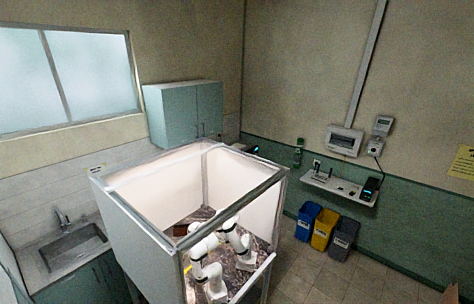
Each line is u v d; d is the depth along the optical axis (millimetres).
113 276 1854
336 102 2390
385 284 2435
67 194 1834
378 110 2165
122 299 2015
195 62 2400
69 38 1583
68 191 1832
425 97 1909
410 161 2138
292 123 2816
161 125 2037
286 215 3418
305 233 2881
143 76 2013
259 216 1795
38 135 1571
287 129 2893
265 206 1709
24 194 1612
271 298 2277
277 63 2672
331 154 2624
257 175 1653
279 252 2798
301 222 2853
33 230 1729
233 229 1387
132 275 1445
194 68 2415
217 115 2491
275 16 2496
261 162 1530
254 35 2741
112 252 1770
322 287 2392
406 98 1995
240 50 2880
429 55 1805
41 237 1788
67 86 1662
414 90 1940
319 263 2662
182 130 2172
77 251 1879
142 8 1825
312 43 2344
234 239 1393
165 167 1398
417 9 1760
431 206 2152
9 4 1279
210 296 1331
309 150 2792
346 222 2761
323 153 2685
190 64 2359
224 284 1424
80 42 1638
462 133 1837
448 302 2014
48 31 1488
